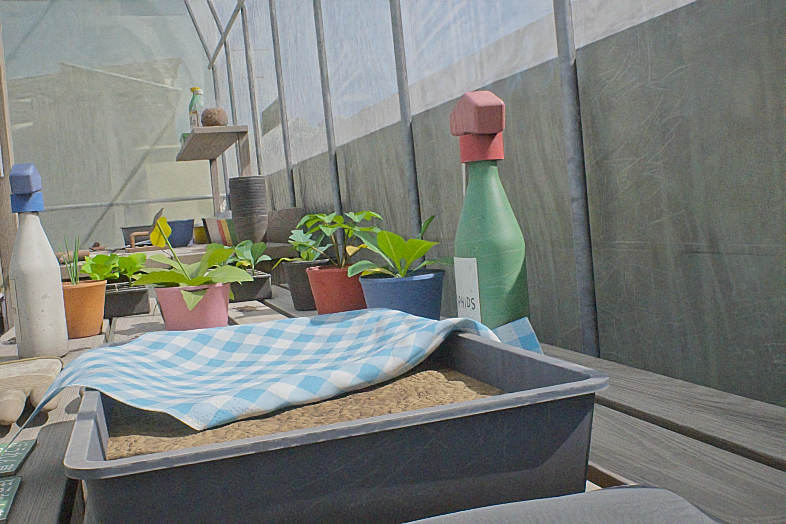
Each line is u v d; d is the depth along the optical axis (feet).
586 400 1.118
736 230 2.381
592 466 1.332
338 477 1.004
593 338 2.685
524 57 3.437
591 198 3.121
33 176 2.911
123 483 0.912
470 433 1.060
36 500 1.372
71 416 2.004
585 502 1.061
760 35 2.207
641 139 2.779
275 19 7.143
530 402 1.063
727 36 2.330
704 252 2.527
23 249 2.905
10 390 2.013
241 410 1.328
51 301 2.937
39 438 1.804
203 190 12.846
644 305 2.861
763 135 2.238
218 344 1.936
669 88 2.605
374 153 5.752
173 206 12.698
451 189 4.460
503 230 2.007
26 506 1.344
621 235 2.954
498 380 1.435
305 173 8.001
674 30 2.552
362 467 1.013
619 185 2.934
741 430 1.445
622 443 1.434
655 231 2.755
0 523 1.261
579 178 2.643
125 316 4.303
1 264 5.163
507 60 3.588
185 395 1.465
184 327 2.877
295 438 0.957
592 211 3.124
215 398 1.341
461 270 2.074
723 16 2.336
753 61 2.243
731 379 2.464
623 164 2.896
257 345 1.925
